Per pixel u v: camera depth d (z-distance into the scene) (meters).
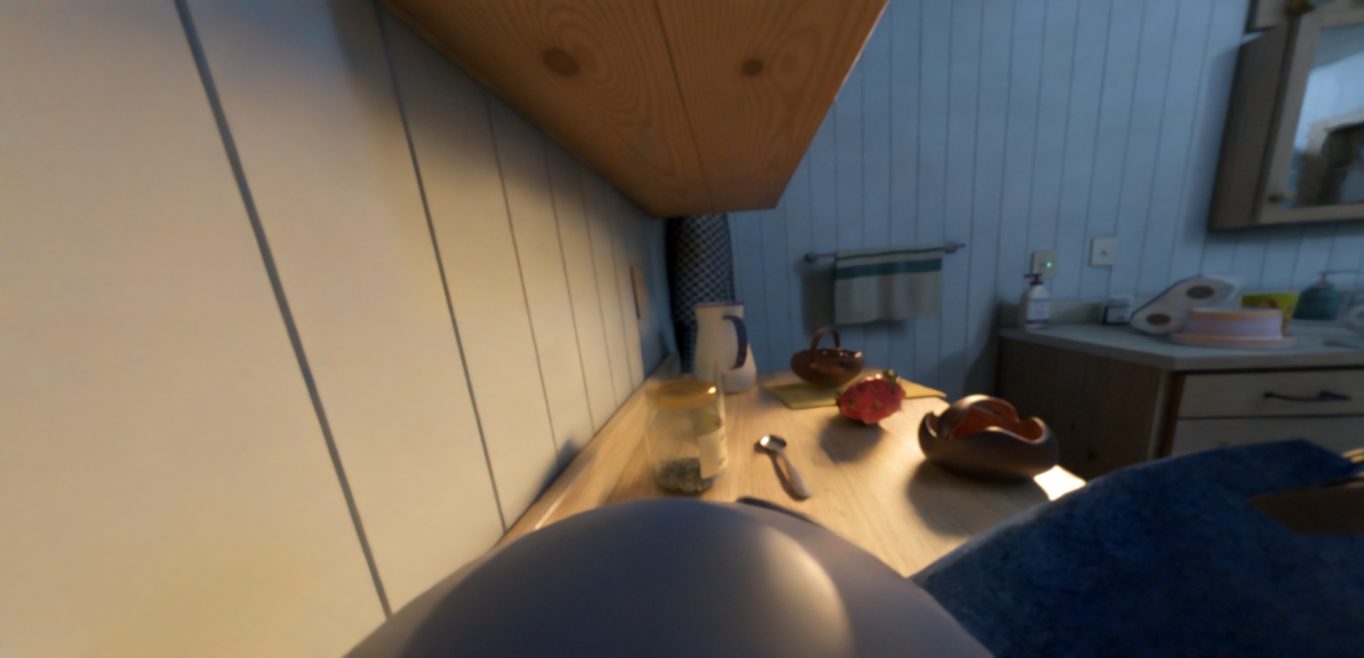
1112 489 0.101
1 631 0.086
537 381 0.319
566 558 0.066
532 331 0.319
